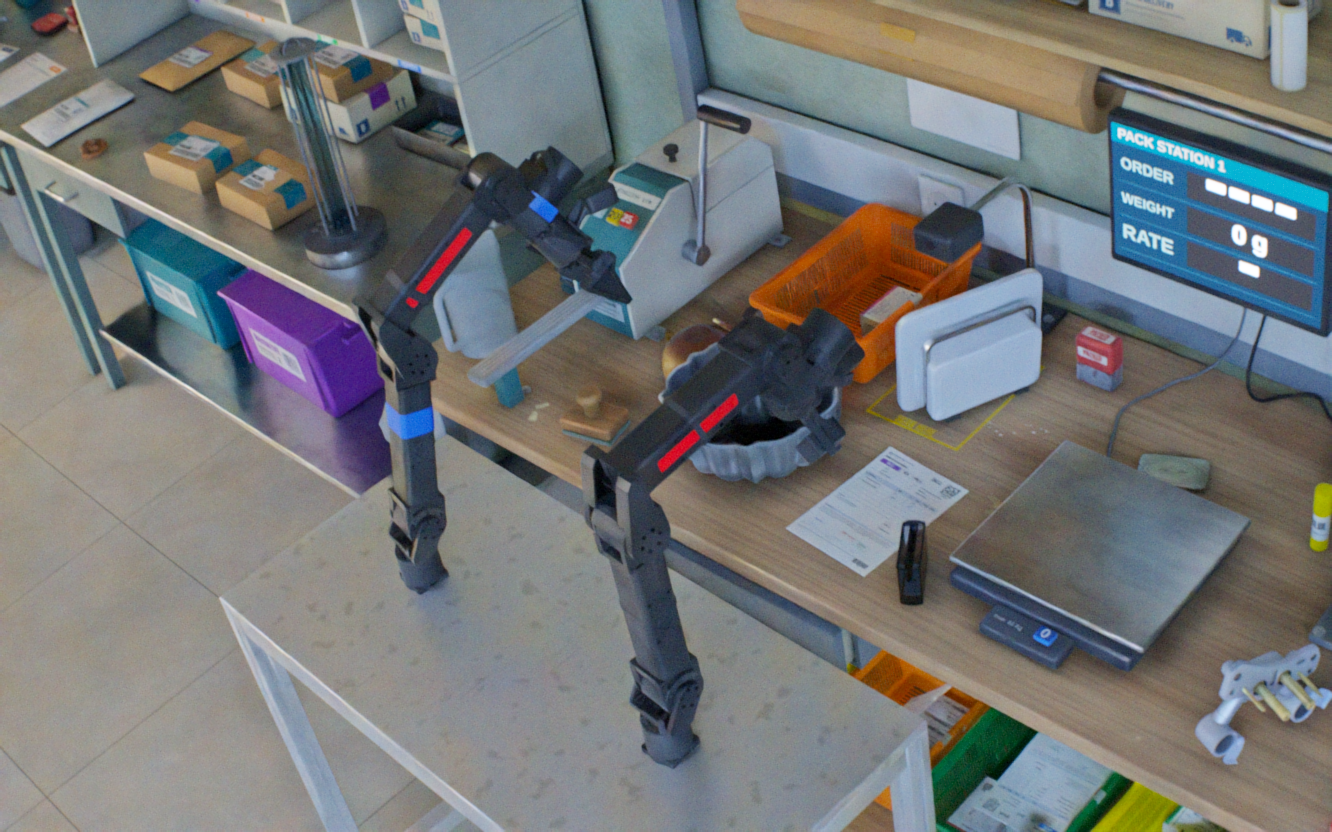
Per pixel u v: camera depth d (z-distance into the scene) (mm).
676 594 2433
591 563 2509
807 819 2099
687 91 3075
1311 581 2189
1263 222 2139
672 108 3222
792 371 2025
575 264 2385
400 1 3142
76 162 3785
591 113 3316
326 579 2573
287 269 3256
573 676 2345
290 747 2775
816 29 2500
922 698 2993
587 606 2443
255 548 3944
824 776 2145
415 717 2332
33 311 4933
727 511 2483
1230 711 1971
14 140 3969
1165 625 2124
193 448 4276
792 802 2123
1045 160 2639
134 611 3843
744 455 2443
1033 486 2351
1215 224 2200
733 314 2840
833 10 2477
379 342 2340
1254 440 2412
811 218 3019
